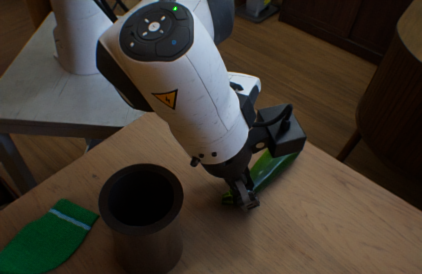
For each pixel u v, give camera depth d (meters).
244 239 0.519
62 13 0.707
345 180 0.612
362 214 0.565
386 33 2.116
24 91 0.753
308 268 0.495
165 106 0.310
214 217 0.540
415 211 0.577
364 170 1.622
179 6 0.292
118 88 0.347
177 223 0.421
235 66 2.116
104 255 0.484
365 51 2.249
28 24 2.277
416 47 0.949
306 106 1.910
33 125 0.710
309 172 0.618
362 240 0.532
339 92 2.024
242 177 0.453
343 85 2.076
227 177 0.445
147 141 0.638
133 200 0.464
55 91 0.761
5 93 0.744
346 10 2.189
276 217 0.549
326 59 2.259
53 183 0.559
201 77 0.294
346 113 1.897
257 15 2.546
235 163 0.423
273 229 0.534
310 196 0.582
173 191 0.408
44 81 0.782
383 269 0.501
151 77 0.283
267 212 0.554
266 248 0.511
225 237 0.518
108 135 0.727
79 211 0.522
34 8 1.966
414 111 0.971
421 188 1.574
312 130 1.781
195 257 0.493
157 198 0.470
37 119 0.698
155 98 0.305
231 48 2.253
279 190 0.586
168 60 0.273
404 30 1.014
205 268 0.483
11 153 0.792
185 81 0.288
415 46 0.952
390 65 1.043
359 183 0.610
